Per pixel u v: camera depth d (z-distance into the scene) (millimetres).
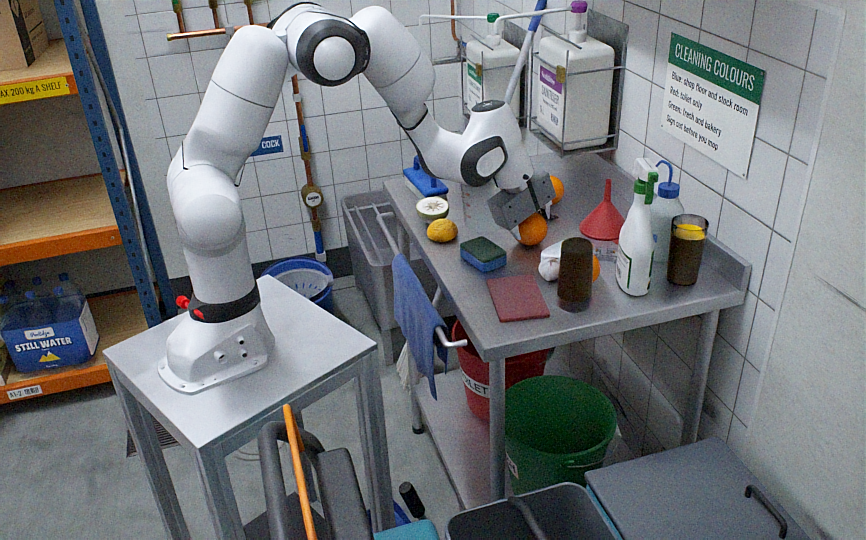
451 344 1453
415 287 1627
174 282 3089
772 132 1329
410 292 1639
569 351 2433
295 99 2806
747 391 1550
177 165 1282
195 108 2772
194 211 1183
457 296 1508
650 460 1480
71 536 2153
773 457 1507
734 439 1628
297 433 1095
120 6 2529
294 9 1248
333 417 2536
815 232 1275
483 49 2304
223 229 1206
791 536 1310
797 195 1299
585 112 1807
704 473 1445
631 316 1426
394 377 2701
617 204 1826
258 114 1216
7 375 2576
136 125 2740
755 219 1420
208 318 1356
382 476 1644
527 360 2015
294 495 1927
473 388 2131
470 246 1617
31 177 2718
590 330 1411
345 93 2910
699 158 1554
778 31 1264
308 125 2929
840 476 1325
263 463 1016
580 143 1847
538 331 1394
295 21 1207
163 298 3054
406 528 1368
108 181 2285
